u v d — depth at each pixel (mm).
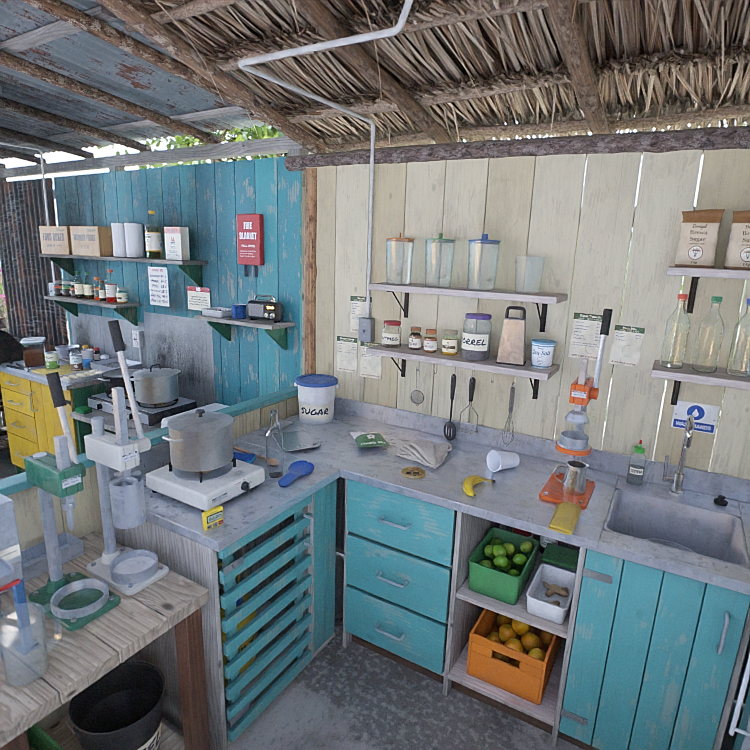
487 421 2434
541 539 2281
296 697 2087
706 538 1889
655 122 2034
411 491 1969
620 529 2043
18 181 4214
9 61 2139
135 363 3796
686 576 1524
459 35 1803
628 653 1676
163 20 1831
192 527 1650
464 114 2383
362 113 2327
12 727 1101
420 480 2045
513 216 2198
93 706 1711
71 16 1717
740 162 1769
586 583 1705
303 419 2659
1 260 4591
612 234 2019
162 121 2800
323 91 2260
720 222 1743
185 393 3603
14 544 1231
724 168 1795
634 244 1985
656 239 1944
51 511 1464
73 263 4014
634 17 1571
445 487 1991
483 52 1820
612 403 2134
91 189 3728
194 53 1913
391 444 2413
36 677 1223
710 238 1739
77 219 3882
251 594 2616
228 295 3218
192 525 1661
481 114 2260
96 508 1907
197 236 3262
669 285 1950
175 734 1779
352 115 2480
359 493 2125
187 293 3406
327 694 2107
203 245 3250
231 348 3291
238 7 1825
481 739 1928
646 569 1599
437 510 1949
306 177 2677
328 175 2626
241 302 3174
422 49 1880
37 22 1931
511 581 1924
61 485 1343
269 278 3024
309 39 1840
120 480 1518
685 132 1823
